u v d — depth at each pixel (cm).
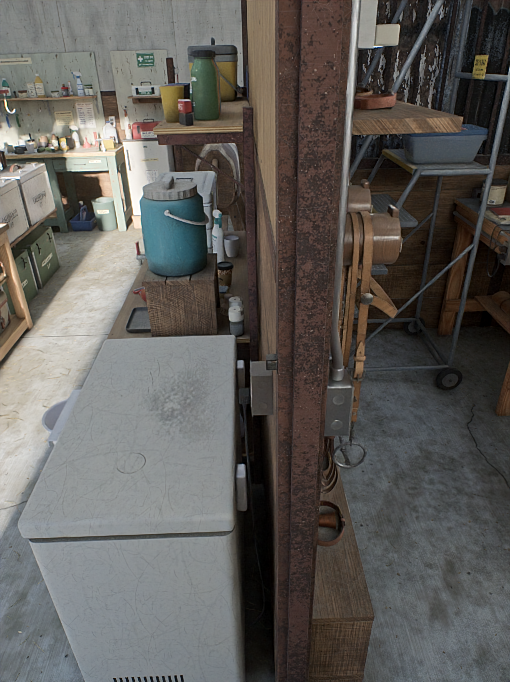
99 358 167.8
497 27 268.7
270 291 101.6
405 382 296.5
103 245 534.0
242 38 531.4
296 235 67.0
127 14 517.8
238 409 177.9
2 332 342.6
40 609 177.9
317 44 55.1
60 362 325.9
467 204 291.4
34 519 108.8
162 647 134.5
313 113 58.7
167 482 117.5
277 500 95.8
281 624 116.2
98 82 548.0
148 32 526.5
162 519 108.6
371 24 72.0
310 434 84.5
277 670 127.5
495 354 321.6
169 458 124.6
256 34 131.1
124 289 428.6
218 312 207.3
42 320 380.3
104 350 172.4
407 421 264.8
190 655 136.9
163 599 123.2
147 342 176.6
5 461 245.3
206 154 399.4
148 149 538.2
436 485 224.9
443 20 266.1
